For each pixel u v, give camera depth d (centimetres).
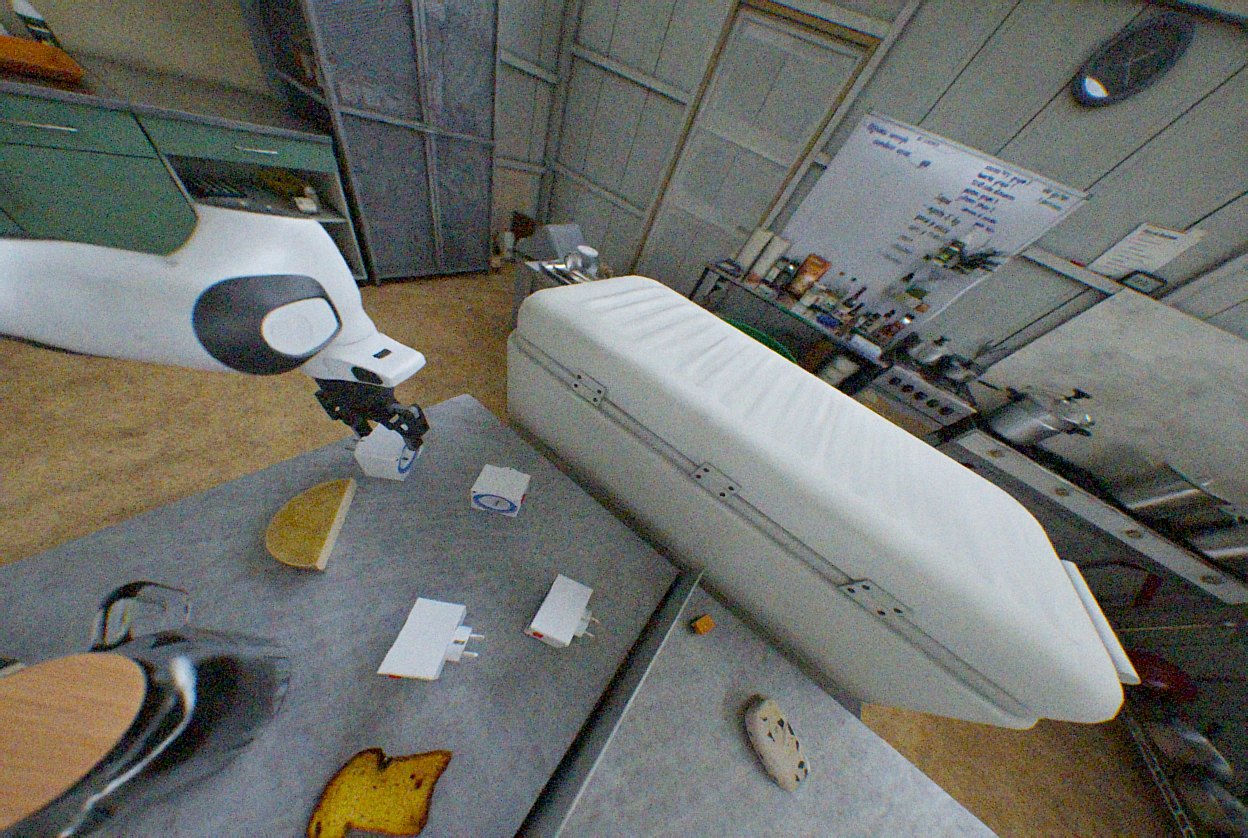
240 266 24.0
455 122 191.8
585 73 244.8
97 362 127.9
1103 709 33.0
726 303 274.0
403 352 38.5
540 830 30.7
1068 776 141.6
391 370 36.1
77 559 34.7
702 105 215.3
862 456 47.6
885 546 37.9
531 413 64.3
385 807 29.9
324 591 39.4
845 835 39.7
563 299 52.3
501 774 34.0
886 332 205.9
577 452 62.1
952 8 147.7
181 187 131.6
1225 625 156.0
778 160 208.1
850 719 49.0
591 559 52.8
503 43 216.2
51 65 109.3
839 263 213.1
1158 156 138.6
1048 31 138.1
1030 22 139.3
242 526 41.1
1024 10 138.7
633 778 37.1
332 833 28.1
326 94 144.3
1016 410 173.9
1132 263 154.8
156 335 22.0
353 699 34.3
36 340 22.4
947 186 171.2
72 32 119.2
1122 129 140.0
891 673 44.5
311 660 35.2
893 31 156.9
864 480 43.3
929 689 41.9
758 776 40.8
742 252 230.6
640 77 223.0
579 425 56.2
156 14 127.6
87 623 32.0
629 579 52.6
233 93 147.5
